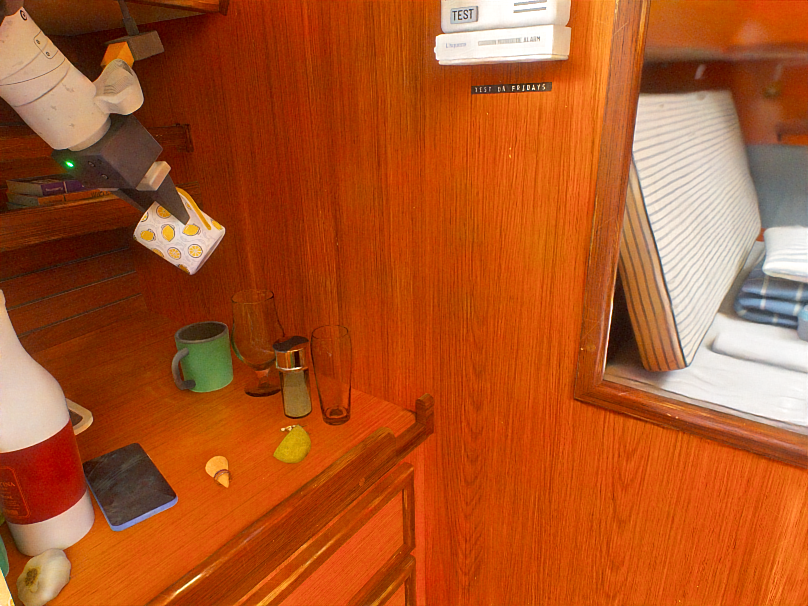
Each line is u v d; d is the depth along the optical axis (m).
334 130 0.736
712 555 0.599
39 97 0.510
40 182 0.830
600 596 0.708
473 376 0.722
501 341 0.679
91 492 0.656
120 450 0.719
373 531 0.726
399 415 0.800
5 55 0.477
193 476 0.680
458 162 0.638
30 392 0.516
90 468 0.685
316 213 0.805
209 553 0.565
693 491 0.590
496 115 0.593
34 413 0.516
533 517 0.735
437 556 0.880
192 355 0.843
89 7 0.740
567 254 0.593
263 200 0.868
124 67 0.566
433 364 0.758
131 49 0.598
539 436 0.688
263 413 0.812
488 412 0.726
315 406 0.828
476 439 0.753
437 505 0.843
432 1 0.597
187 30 0.852
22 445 0.515
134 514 0.608
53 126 0.529
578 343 0.617
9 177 0.977
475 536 0.813
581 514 0.687
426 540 0.884
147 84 0.959
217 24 0.808
